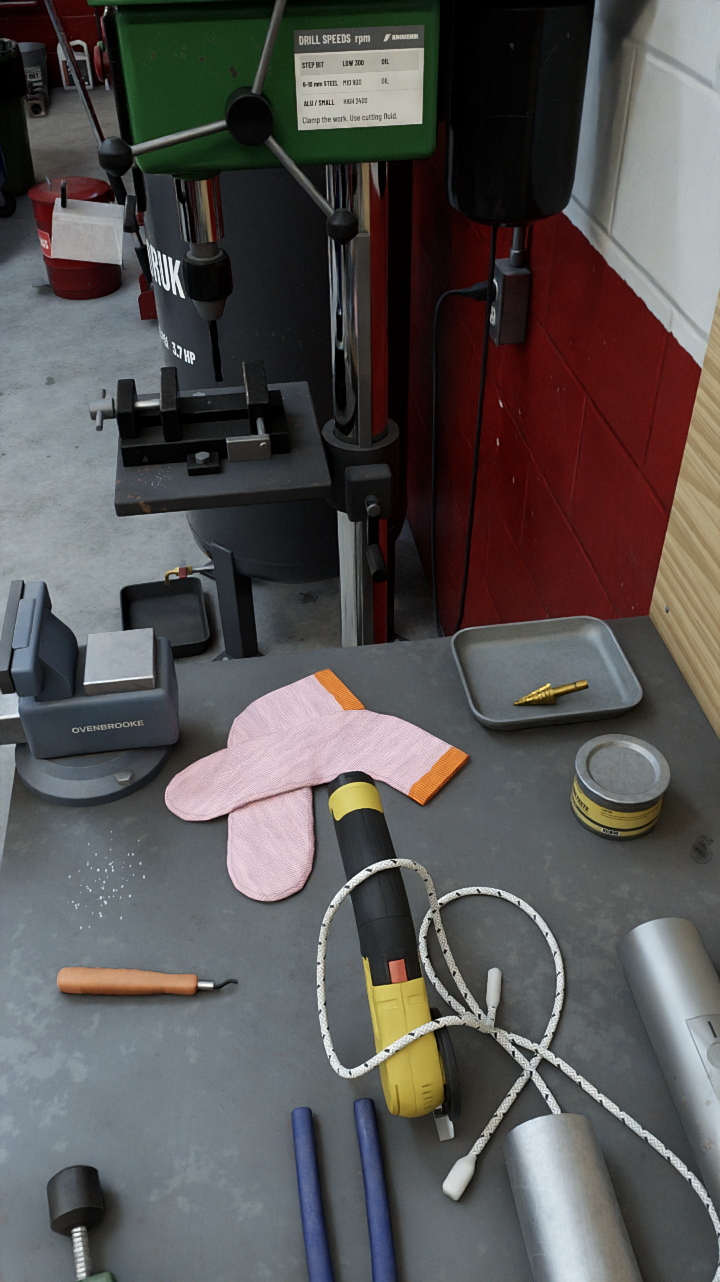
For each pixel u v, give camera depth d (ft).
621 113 3.709
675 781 3.161
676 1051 2.333
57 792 3.096
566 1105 2.408
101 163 3.295
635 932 2.555
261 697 3.428
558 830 3.023
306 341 6.140
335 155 3.552
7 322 12.965
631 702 3.379
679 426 3.503
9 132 16.086
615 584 4.277
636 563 4.021
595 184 4.030
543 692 3.372
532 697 3.382
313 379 6.307
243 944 2.745
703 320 3.246
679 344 3.436
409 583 8.774
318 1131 2.369
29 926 2.796
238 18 3.245
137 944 2.749
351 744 3.260
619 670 3.488
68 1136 2.368
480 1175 2.291
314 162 3.565
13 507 9.745
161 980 2.617
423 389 8.051
